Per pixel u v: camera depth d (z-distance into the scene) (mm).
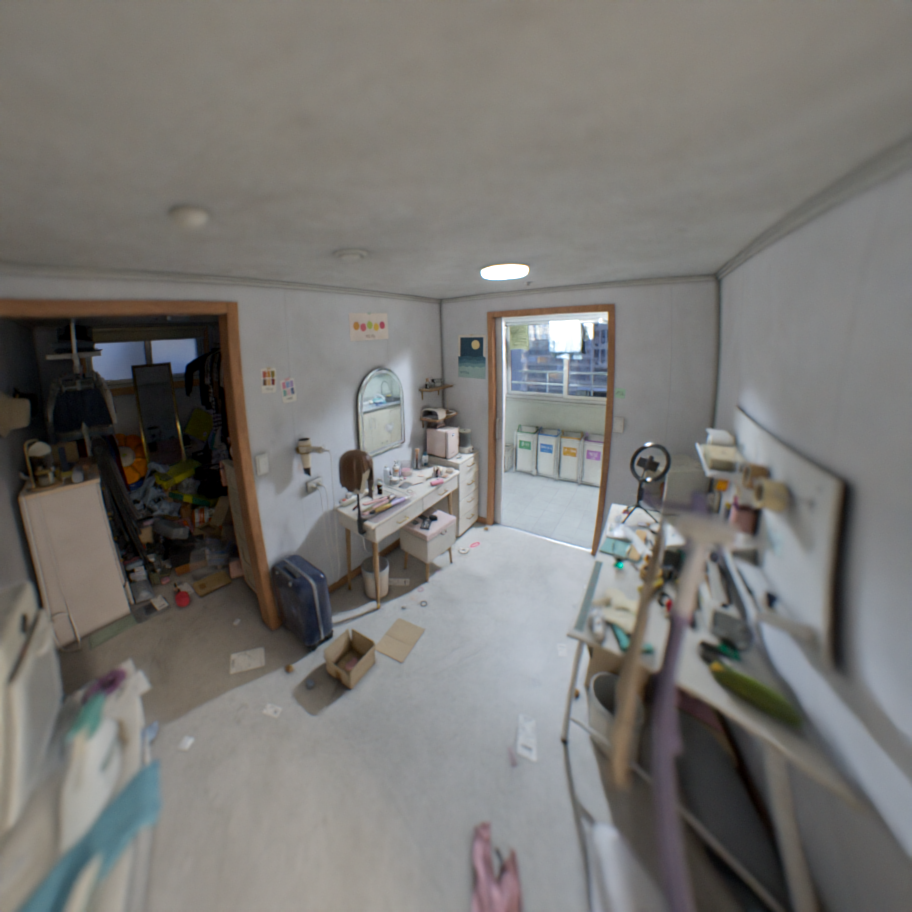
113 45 311
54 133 428
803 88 413
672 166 608
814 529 694
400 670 1626
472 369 3120
